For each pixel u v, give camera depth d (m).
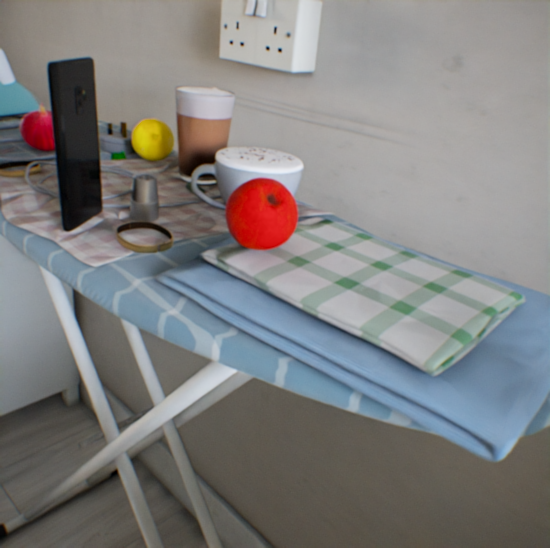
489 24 0.538
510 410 0.322
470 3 0.546
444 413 0.316
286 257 0.452
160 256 0.501
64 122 0.484
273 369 0.372
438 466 0.729
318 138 0.729
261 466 1.033
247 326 0.393
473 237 0.609
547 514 0.633
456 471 0.710
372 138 0.669
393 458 0.784
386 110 0.645
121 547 1.174
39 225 0.538
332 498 0.907
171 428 0.860
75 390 1.545
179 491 1.279
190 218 0.595
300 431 0.921
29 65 1.290
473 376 0.348
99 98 1.103
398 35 0.609
